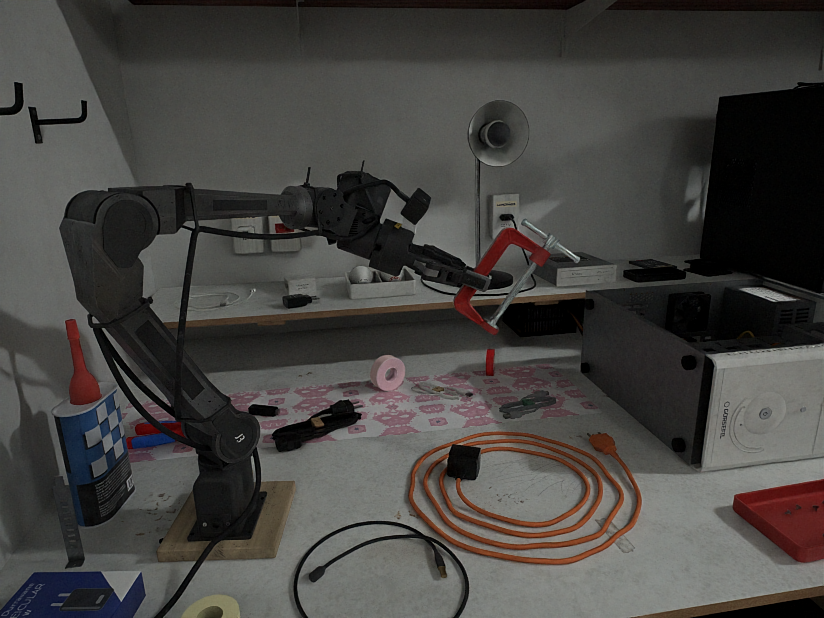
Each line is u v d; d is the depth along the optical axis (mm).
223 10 1305
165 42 1303
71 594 609
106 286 565
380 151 1450
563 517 756
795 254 1242
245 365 1313
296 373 1260
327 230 808
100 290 565
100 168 1128
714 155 1466
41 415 822
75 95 1031
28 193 832
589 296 1157
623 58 1490
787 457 870
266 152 1404
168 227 593
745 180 1370
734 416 831
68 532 695
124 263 564
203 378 672
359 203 818
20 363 775
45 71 918
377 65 1393
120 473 807
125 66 1303
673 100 1544
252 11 1316
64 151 966
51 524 778
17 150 810
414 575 670
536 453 910
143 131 1345
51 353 866
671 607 616
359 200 817
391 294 1279
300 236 735
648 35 1485
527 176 1533
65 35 1007
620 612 611
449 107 1449
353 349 1395
